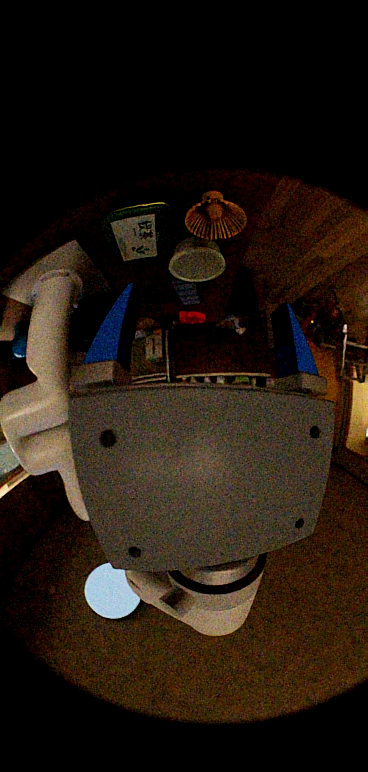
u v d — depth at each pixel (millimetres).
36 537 902
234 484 63
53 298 91
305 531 82
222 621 73
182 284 253
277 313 80
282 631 503
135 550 56
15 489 779
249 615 681
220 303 392
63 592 541
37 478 1189
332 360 1971
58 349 151
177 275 186
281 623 568
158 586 110
